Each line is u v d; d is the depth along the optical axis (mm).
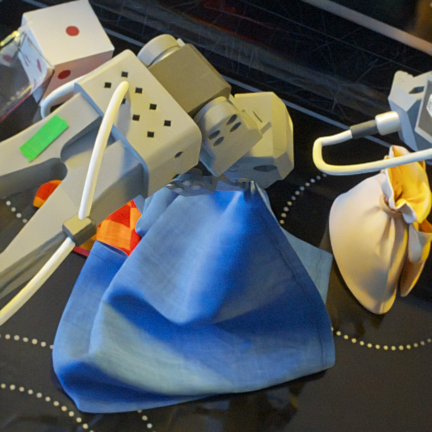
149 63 490
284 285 700
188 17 877
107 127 455
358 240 766
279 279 693
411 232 748
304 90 879
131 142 461
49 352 717
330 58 871
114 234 749
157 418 711
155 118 467
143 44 867
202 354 734
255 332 744
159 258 733
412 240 747
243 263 673
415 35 785
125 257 731
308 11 842
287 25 860
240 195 651
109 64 477
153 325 741
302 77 881
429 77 551
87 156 470
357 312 787
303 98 875
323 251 798
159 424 709
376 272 764
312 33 858
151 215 742
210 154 502
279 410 733
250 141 521
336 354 765
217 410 723
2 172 462
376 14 782
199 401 724
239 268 676
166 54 489
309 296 719
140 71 476
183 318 714
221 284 687
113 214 757
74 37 790
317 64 877
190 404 721
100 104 467
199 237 742
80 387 705
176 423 712
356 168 530
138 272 724
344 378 757
